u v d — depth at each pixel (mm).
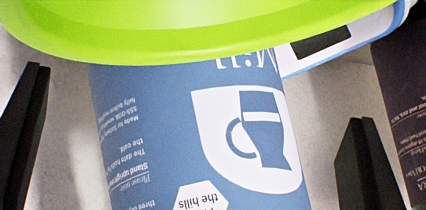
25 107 140
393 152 745
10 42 493
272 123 387
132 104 383
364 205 140
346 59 698
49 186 480
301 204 385
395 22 513
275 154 382
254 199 368
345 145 157
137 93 382
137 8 298
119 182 386
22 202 135
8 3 234
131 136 381
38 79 147
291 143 397
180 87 377
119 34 295
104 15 291
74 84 517
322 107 691
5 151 130
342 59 696
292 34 308
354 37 524
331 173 670
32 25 254
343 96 718
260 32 310
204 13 309
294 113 662
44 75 148
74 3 279
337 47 532
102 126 400
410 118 559
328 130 686
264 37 309
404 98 563
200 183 366
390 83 574
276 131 388
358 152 149
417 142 554
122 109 386
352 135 153
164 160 372
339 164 159
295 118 661
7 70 485
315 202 644
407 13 525
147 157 375
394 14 510
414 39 561
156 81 379
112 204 399
